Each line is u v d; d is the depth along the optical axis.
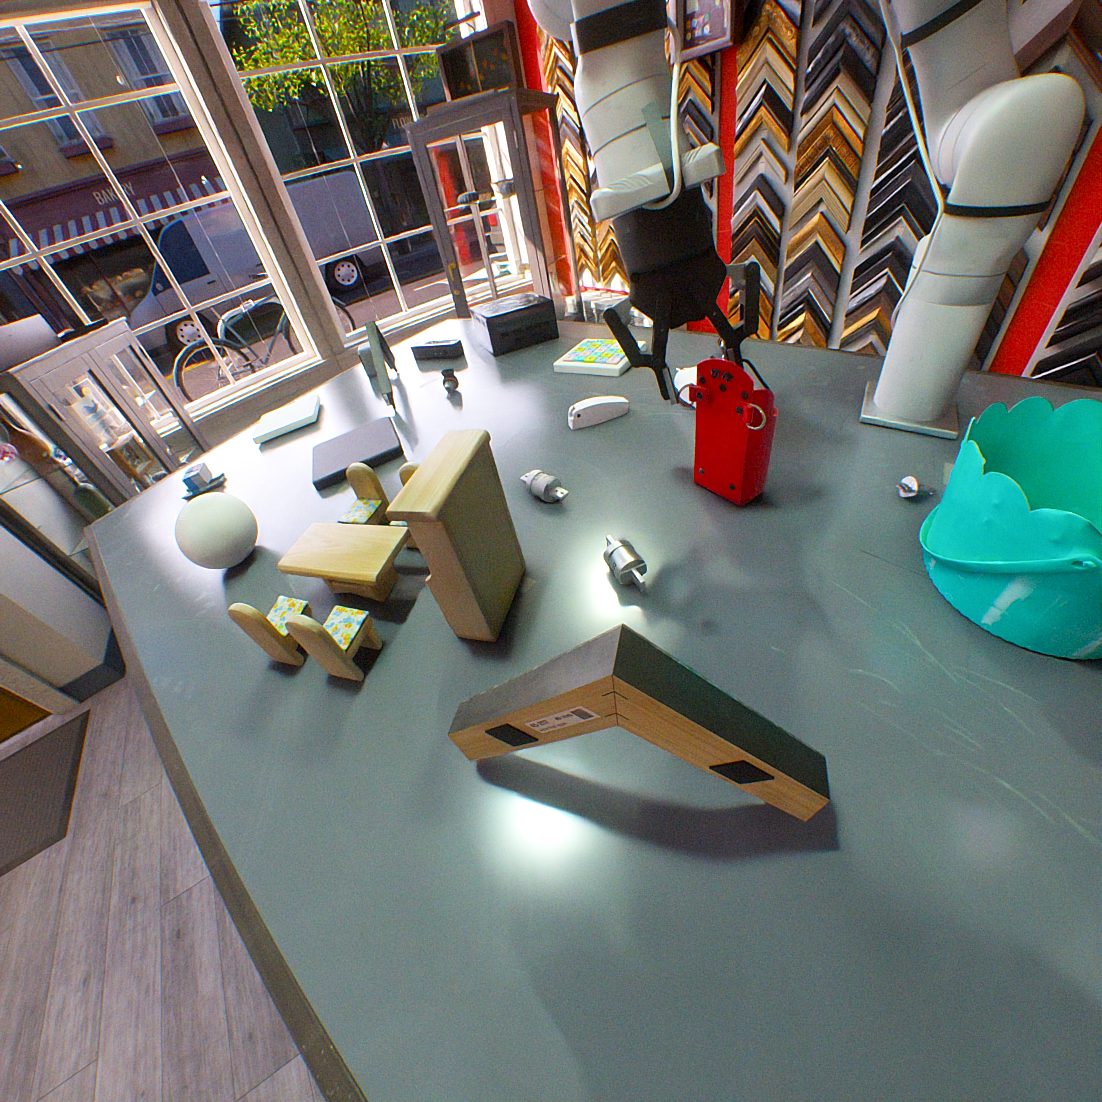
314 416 0.832
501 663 0.367
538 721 0.209
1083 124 0.765
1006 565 0.258
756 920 0.210
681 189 0.252
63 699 1.479
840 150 1.167
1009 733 0.245
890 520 0.398
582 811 0.271
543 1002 0.200
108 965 0.877
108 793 1.224
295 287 1.955
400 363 1.007
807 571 0.375
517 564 0.422
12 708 1.396
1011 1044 0.154
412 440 0.690
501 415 0.694
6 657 1.313
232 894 0.258
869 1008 0.174
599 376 0.742
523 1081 0.178
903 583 0.345
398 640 0.403
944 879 0.202
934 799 0.230
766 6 1.089
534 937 0.223
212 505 0.486
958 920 0.189
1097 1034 0.149
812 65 1.095
